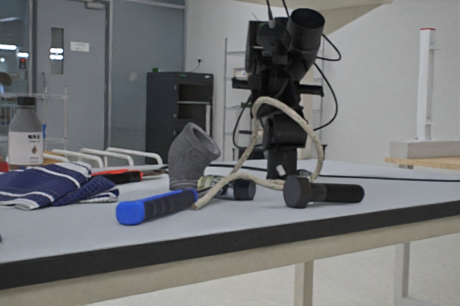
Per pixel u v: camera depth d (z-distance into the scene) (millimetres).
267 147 1268
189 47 8988
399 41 6296
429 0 6029
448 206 1067
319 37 1128
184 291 3189
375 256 4031
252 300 3073
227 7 8326
